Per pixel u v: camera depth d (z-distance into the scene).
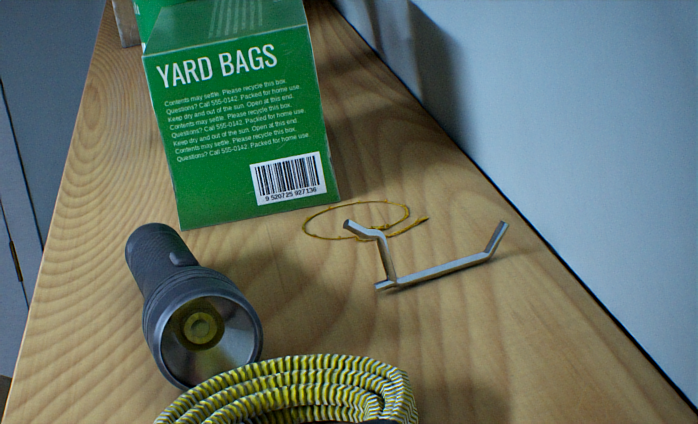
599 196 0.532
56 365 0.613
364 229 0.602
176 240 0.655
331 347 0.570
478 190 0.728
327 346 0.572
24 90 3.018
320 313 0.608
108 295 0.688
